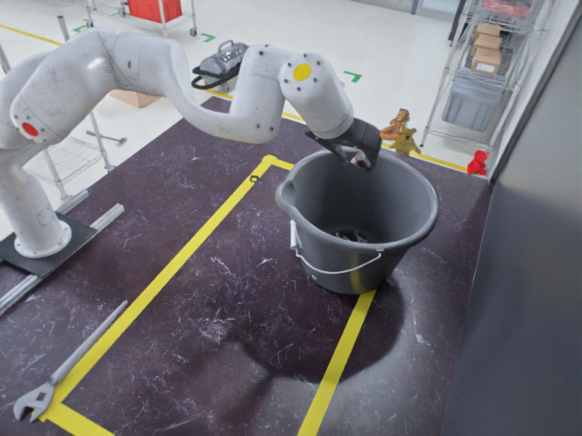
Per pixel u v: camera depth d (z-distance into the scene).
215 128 0.592
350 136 0.685
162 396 0.832
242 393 0.845
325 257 0.912
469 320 0.944
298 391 0.854
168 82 0.591
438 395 0.865
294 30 4.314
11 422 0.783
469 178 1.400
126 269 1.049
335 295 1.029
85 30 0.616
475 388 0.691
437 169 1.426
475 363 0.751
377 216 1.129
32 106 0.613
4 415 0.791
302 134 1.532
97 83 0.588
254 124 0.573
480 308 0.879
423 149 2.895
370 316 0.992
